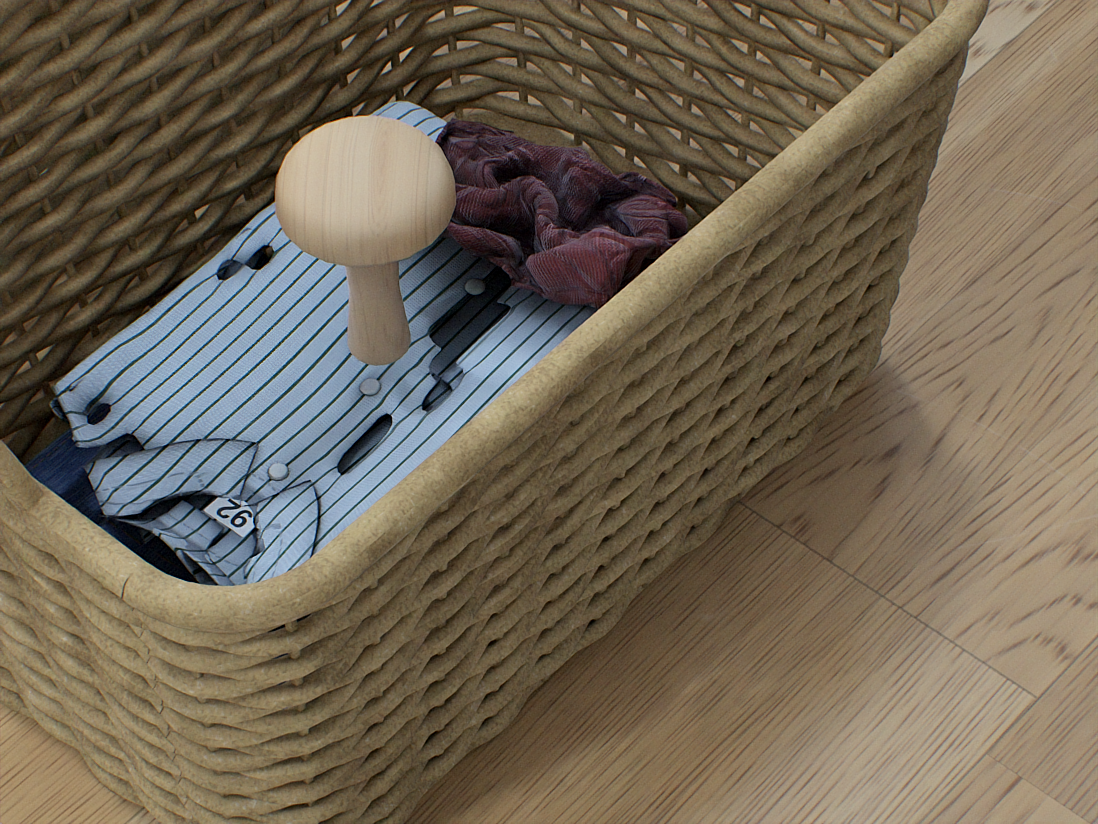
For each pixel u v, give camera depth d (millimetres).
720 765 1101
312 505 1110
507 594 1028
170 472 1123
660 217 1144
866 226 1084
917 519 1168
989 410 1200
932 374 1212
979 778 1094
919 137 1076
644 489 1077
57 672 1036
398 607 963
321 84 1230
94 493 1158
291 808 1028
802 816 1086
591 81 1259
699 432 1082
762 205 999
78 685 1029
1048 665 1124
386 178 1054
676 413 1064
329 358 1152
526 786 1097
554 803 1092
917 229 1261
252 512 1114
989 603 1142
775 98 1185
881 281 1145
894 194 1102
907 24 1337
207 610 902
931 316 1231
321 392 1146
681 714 1115
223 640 916
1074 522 1165
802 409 1163
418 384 1144
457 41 1276
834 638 1134
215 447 1128
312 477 1123
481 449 938
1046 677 1121
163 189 1185
